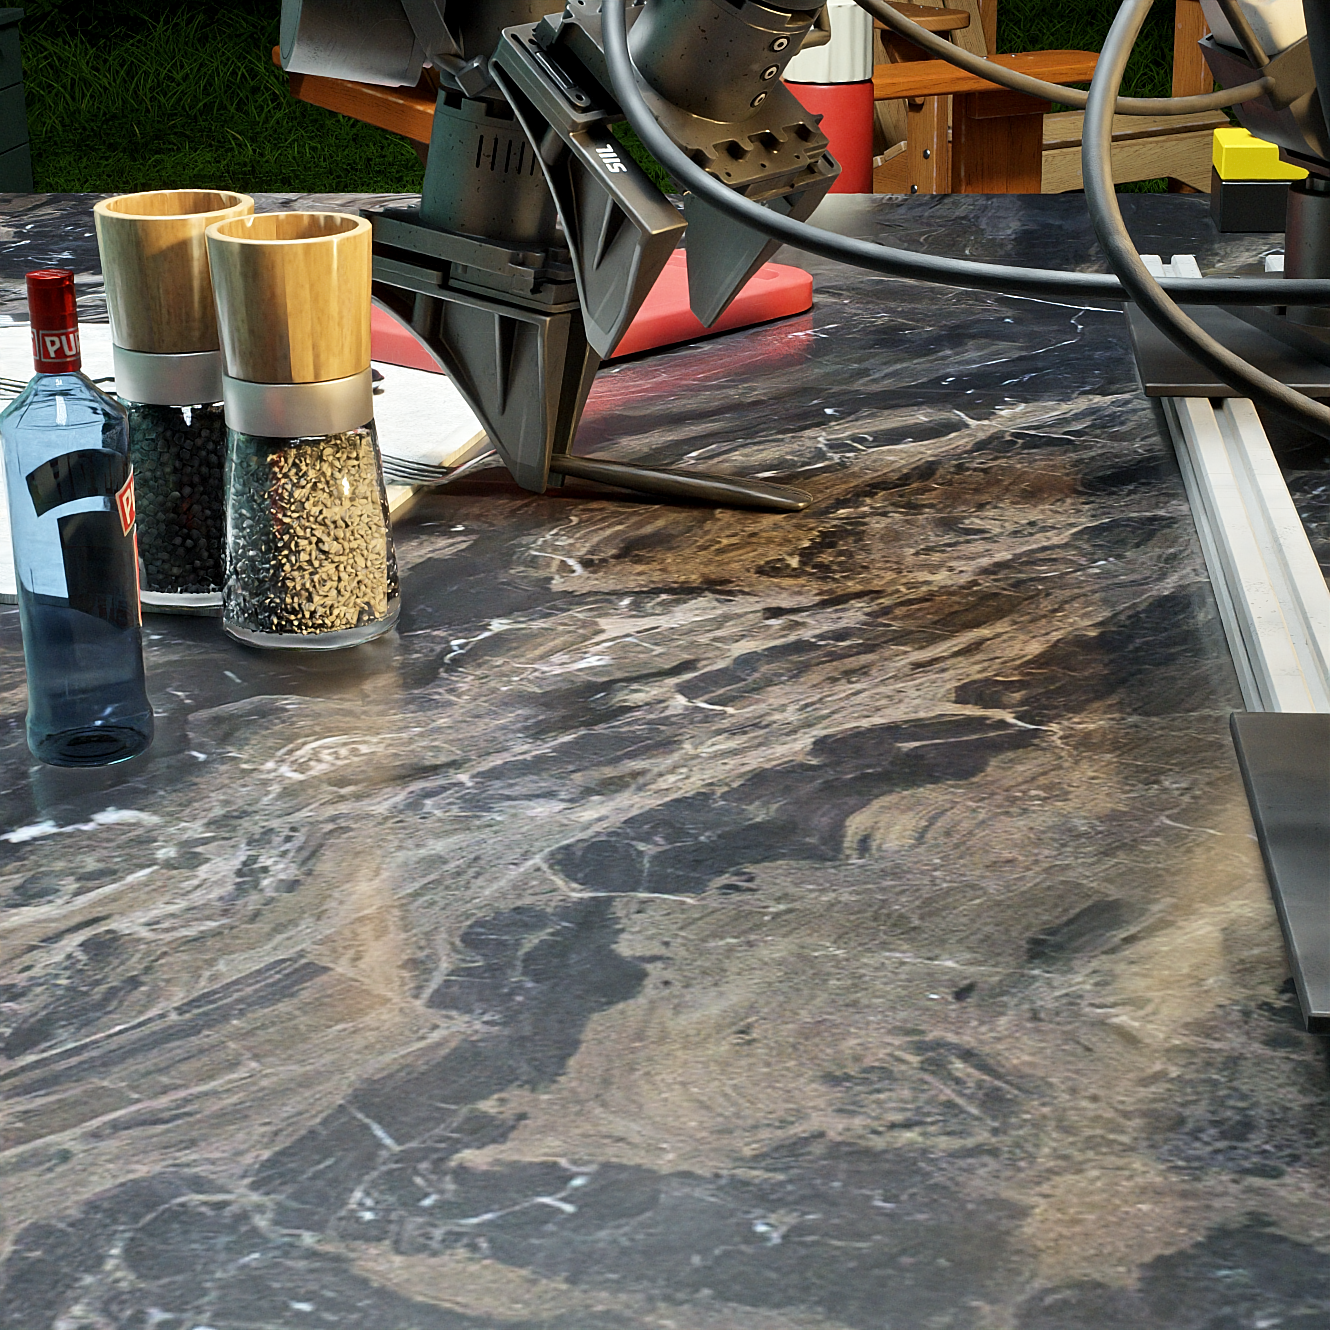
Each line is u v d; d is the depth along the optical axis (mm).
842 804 839
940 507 1142
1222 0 1159
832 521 1126
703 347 1430
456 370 1154
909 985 721
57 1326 577
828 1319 574
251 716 921
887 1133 647
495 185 1120
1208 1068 675
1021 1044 689
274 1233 610
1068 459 1210
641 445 1245
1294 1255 594
